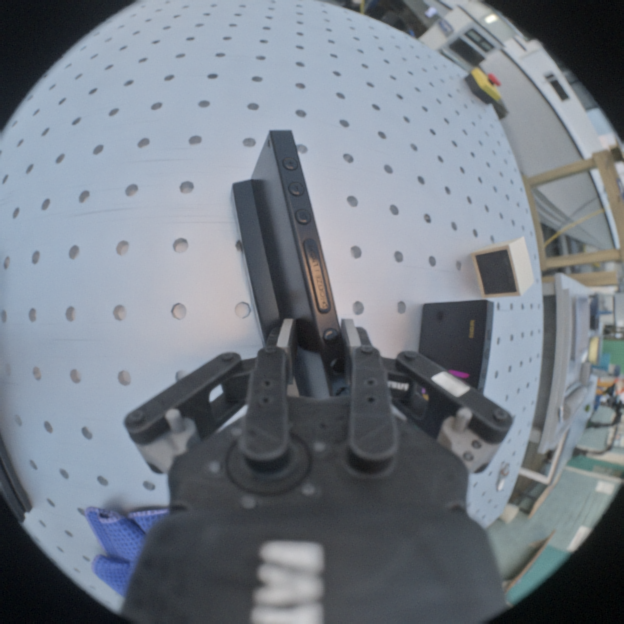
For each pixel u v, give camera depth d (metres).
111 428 0.157
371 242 0.238
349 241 0.230
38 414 0.127
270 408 0.071
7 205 0.107
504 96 1.449
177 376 0.189
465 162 0.306
